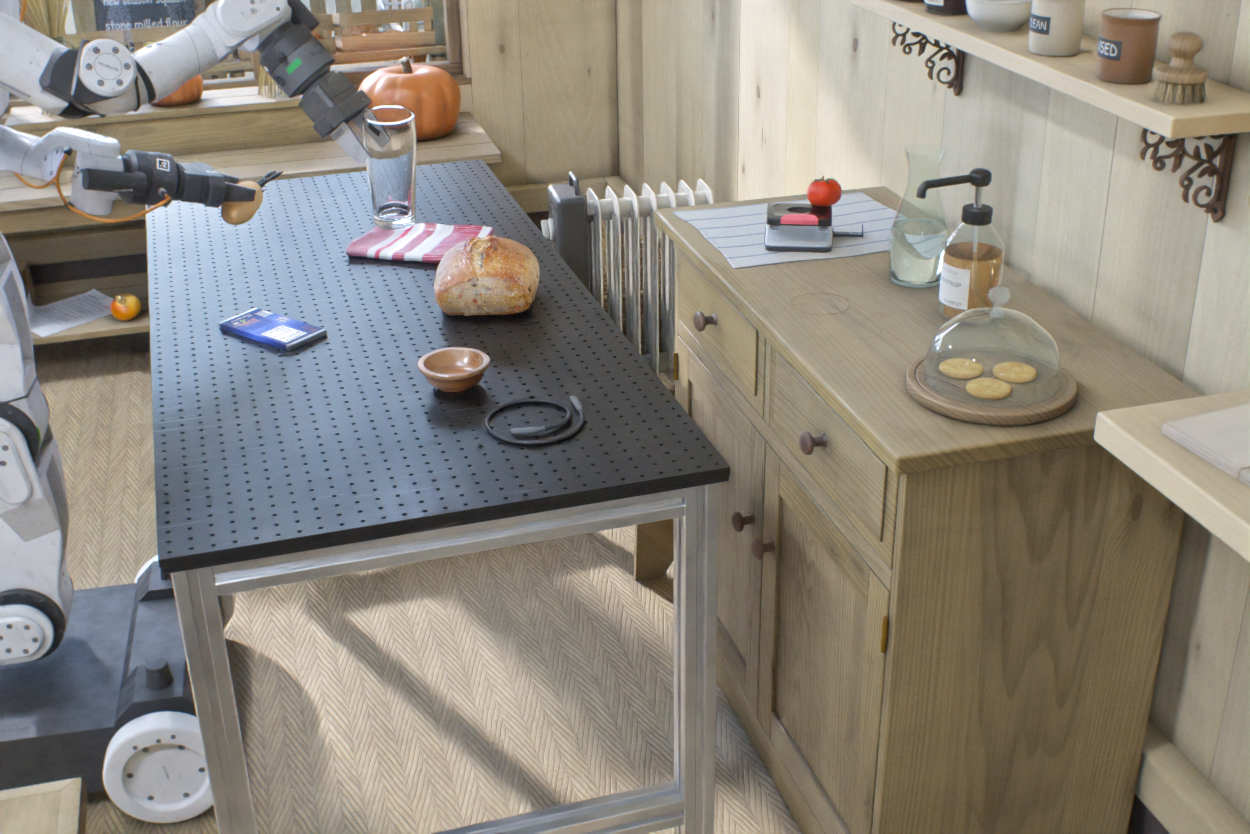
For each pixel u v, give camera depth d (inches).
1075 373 75.78
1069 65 75.76
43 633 95.98
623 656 111.53
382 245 105.00
